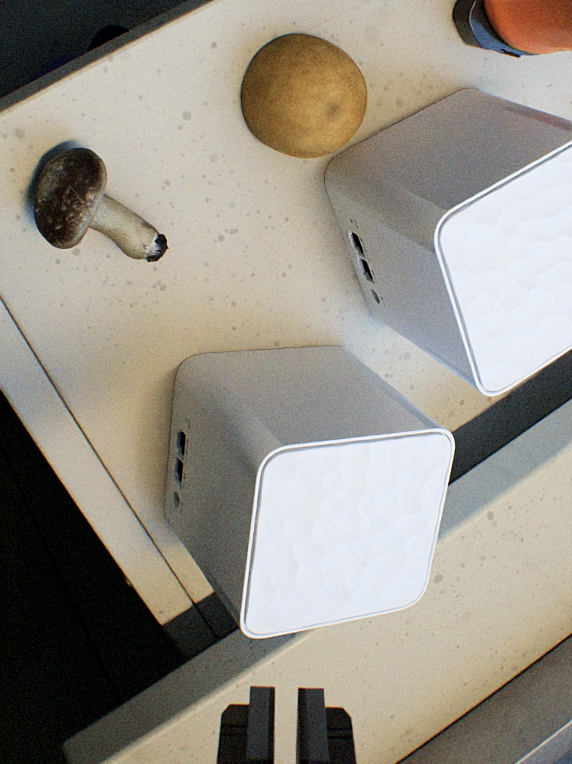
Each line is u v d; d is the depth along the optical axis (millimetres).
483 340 420
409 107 473
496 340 422
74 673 613
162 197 431
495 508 498
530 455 514
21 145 395
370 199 430
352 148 464
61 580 693
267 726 245
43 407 435
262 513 395
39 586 690
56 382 435
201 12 412
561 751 526
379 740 517
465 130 444
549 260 423
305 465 396
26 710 599
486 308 415
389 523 427
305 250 472
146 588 492
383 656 496
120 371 448
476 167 412
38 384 431
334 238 477
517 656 547
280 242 465
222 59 423
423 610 498
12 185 398
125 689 590
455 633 516
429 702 525
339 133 422
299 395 435
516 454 518
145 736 445
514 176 402
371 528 425
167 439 470
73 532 728
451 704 535
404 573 442
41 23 603
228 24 419
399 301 456
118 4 622
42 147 399
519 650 546
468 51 478
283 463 392
